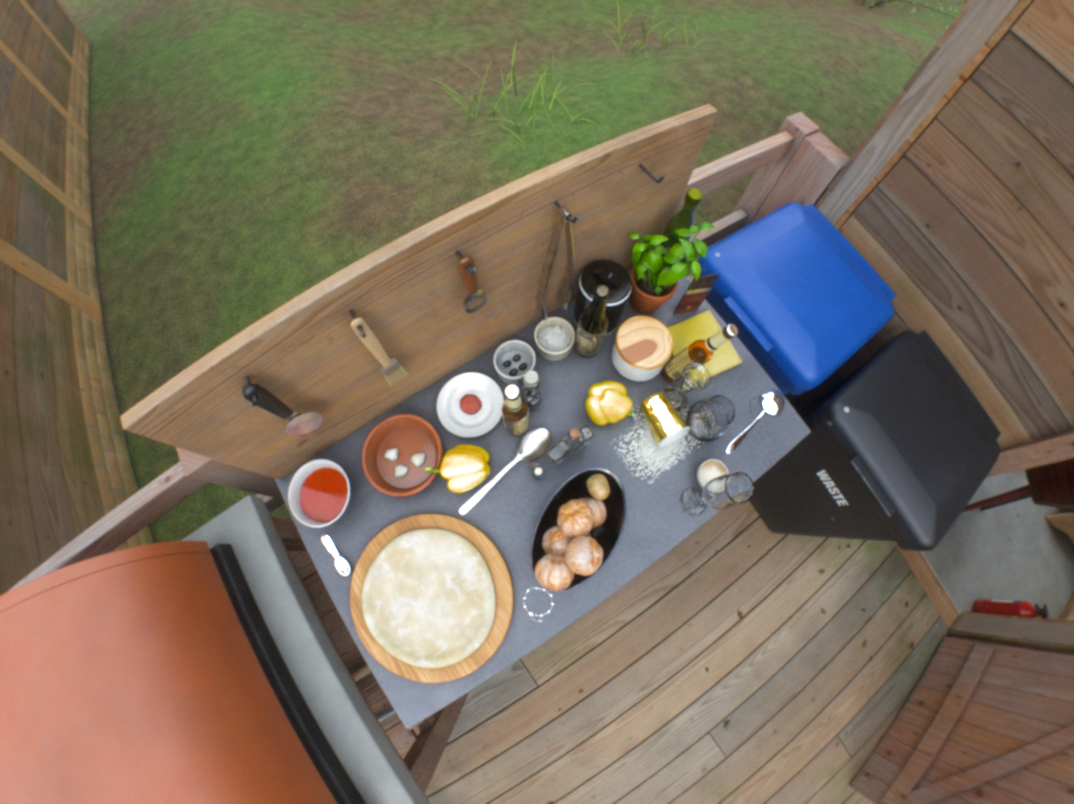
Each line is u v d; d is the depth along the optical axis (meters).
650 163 0.694
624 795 1.406
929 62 0.729
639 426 0.916
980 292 0.921
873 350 1.357
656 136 0.636
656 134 0.631
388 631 0.759
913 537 0.892
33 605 0.472
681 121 0.640
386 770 0.726
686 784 1.411
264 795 0.538
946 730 1.198
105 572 0.562
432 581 0.791
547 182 0.596
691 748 1.456
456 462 0.801
